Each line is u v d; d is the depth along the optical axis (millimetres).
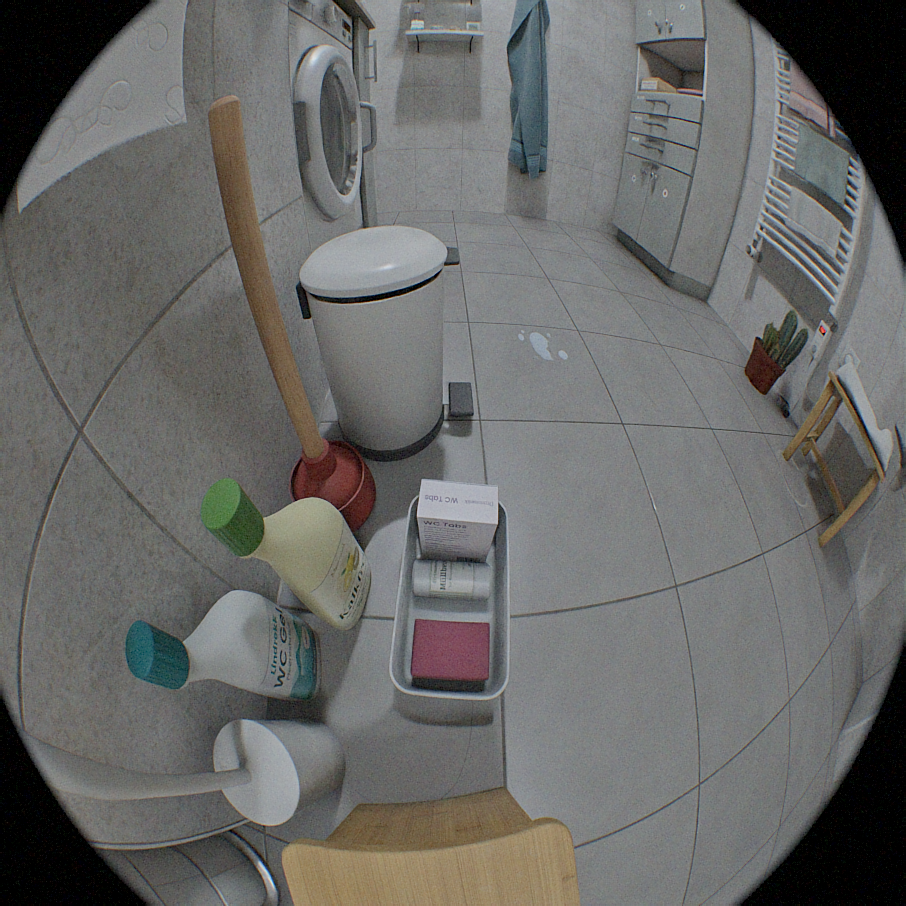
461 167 1289
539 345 694
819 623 239
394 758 264
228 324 260
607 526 435
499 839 108
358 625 356
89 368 95
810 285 408
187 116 105
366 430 453
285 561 207
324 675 316
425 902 75
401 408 430
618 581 384
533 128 1008
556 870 86
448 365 642
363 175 841
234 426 287
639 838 161
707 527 422
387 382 391
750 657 272
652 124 724
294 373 265
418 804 223
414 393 424
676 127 620
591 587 382
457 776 253
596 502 459
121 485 131
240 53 113
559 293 873
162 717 120
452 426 545
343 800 226
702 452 521
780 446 542
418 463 500
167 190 125
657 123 689
